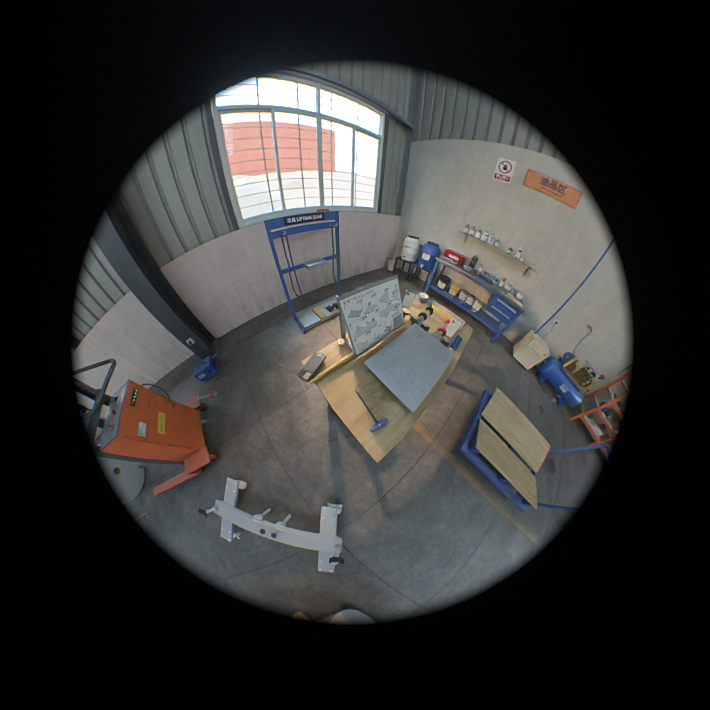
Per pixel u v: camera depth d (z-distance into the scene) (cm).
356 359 71.1
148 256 48.0
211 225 93.5
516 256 116.8
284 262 186.0
